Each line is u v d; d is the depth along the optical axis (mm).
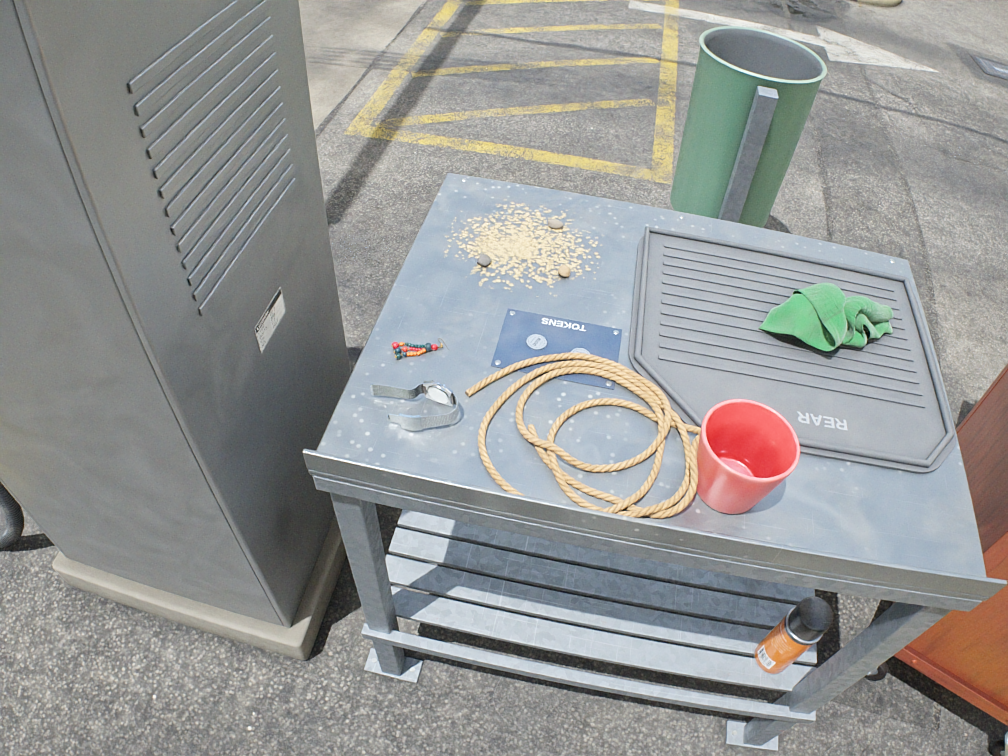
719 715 1336
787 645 1055
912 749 1279
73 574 1352
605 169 2599
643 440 843
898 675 1387
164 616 1383
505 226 1103
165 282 717
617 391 891
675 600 1232
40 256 643
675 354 932
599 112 2905
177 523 1055
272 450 1095
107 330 711
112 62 550
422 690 1350
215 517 1000
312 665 1368
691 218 1147
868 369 934
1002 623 1061
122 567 1303
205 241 774
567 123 2824
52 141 528
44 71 476
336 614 1444
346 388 872
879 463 829
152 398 792
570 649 1165
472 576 1246
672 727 1319
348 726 1292
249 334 943
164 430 842
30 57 469
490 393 879
